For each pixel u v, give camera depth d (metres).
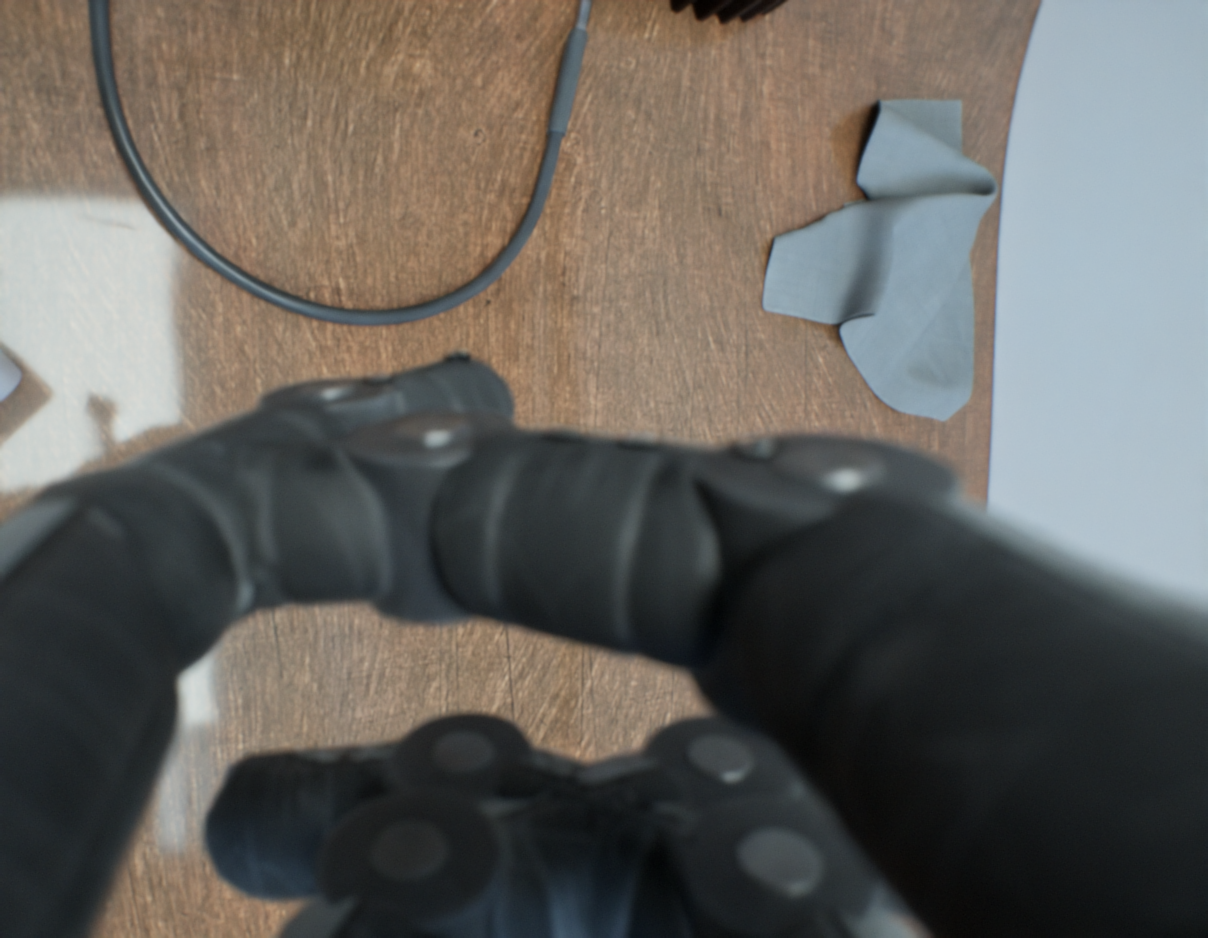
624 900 0.071
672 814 0.076
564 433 0.065
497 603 0.065
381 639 0.370
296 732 0.358
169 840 0.340
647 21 0.393
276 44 0.322
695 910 0.066
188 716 0.338
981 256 0.518
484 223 0.369
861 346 0.474
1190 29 0.457
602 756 0.430
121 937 0.335
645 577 0.055
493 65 0.362
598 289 0.398
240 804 0.084
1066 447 0.494
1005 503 0.534
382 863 0.071
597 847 0.074
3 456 0.298
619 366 0.408
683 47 0.403
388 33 0.340
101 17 0.284
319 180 0.336
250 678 0.347
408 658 0.377
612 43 0.386
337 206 0.340
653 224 0.407
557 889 0.072
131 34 0.299
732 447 0.059
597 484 0.059
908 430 0.503
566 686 0.416
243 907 0.356
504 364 0.381
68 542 0.050
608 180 0.393
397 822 0.077
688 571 0.054
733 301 0.433
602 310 0.400
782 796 0.077
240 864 0.082
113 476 0.064
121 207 0.305
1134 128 0.465
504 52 0.363
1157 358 0.453
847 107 0.455
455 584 0.066
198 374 0.325
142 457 0.071
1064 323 0.490
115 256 0.307
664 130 0.404
